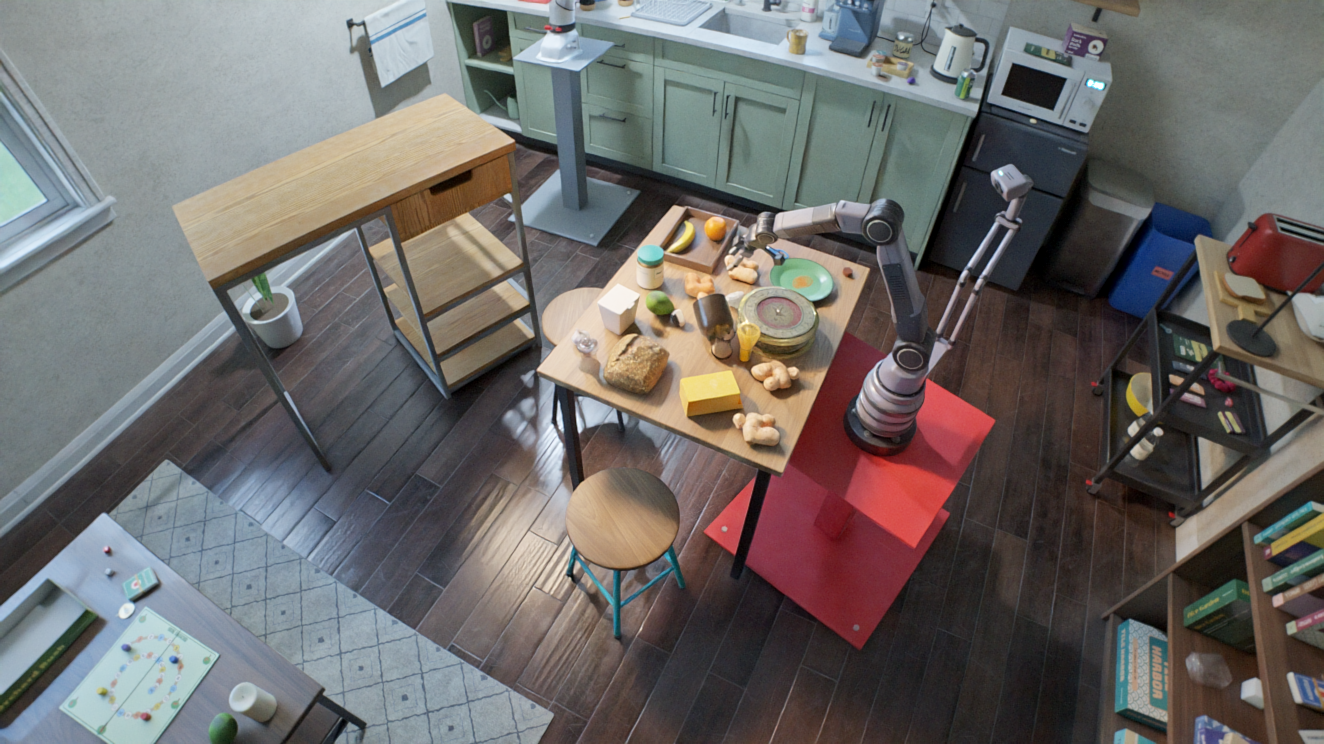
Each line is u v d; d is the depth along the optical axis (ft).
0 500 7.082
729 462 8.167
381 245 8.439
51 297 6.918
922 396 5.575
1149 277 9.467
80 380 7.561
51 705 4.710
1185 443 7.804
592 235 10.943
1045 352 9.470
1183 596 5.592
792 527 7.537
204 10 7.334
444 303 7.725
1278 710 3.960
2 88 5.814
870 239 4.650
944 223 10.013
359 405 8.650
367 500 7.709
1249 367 6.968
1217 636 5.263
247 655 5.083
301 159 6.839
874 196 10.098
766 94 9.733
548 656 6.568
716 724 6.143
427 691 6.262
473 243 8.461
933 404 6.296
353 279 10.314
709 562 7.294
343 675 6.317
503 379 8.987
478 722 6.086
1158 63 8.393
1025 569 7.186
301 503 7.644
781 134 10.121
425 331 7.773
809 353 6.011
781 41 10.489
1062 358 9.395
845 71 8.917
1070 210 9.761
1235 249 6.388
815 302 6.456
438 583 7.056
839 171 10.092
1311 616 4.162
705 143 10.894
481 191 7.108
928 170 9.360
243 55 8.063
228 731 4.497
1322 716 3.934
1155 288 9.536
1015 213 5.581
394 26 9.956
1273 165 8.051
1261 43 7.648
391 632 6.648
